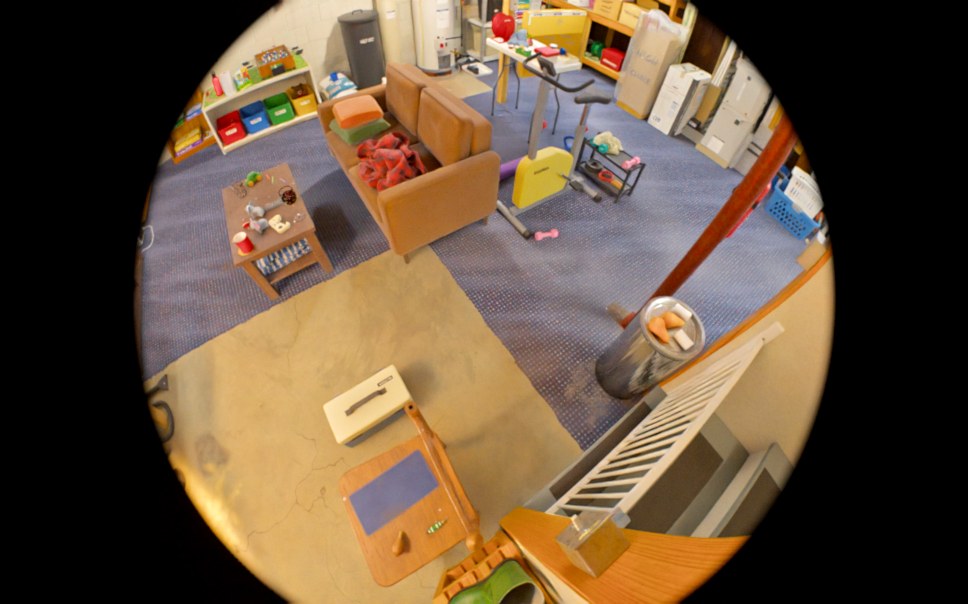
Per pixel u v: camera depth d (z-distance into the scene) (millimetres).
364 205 2472
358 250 2218
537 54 1733
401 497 1050
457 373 1771
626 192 2717
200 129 2930
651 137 3298
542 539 671
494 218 2453
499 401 1697
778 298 899
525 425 1635
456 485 1083
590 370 1811
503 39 2681
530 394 1725
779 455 1033
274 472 1433
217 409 1570
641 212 2584
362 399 1454
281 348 1795
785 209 2559
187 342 1763
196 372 1670
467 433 1601
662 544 312
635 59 3173
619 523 631
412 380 1737
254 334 1831
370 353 1811
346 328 1889
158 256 2126
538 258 2252
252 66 2634
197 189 2564
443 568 1273
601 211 2559
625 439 1368
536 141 1956
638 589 263
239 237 1606
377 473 1089
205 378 1657
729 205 1129
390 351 1824
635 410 1506
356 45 3098
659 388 1574
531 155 2037
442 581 1080
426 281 2104
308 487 1413
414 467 1106
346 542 1300
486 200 2110
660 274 2227
